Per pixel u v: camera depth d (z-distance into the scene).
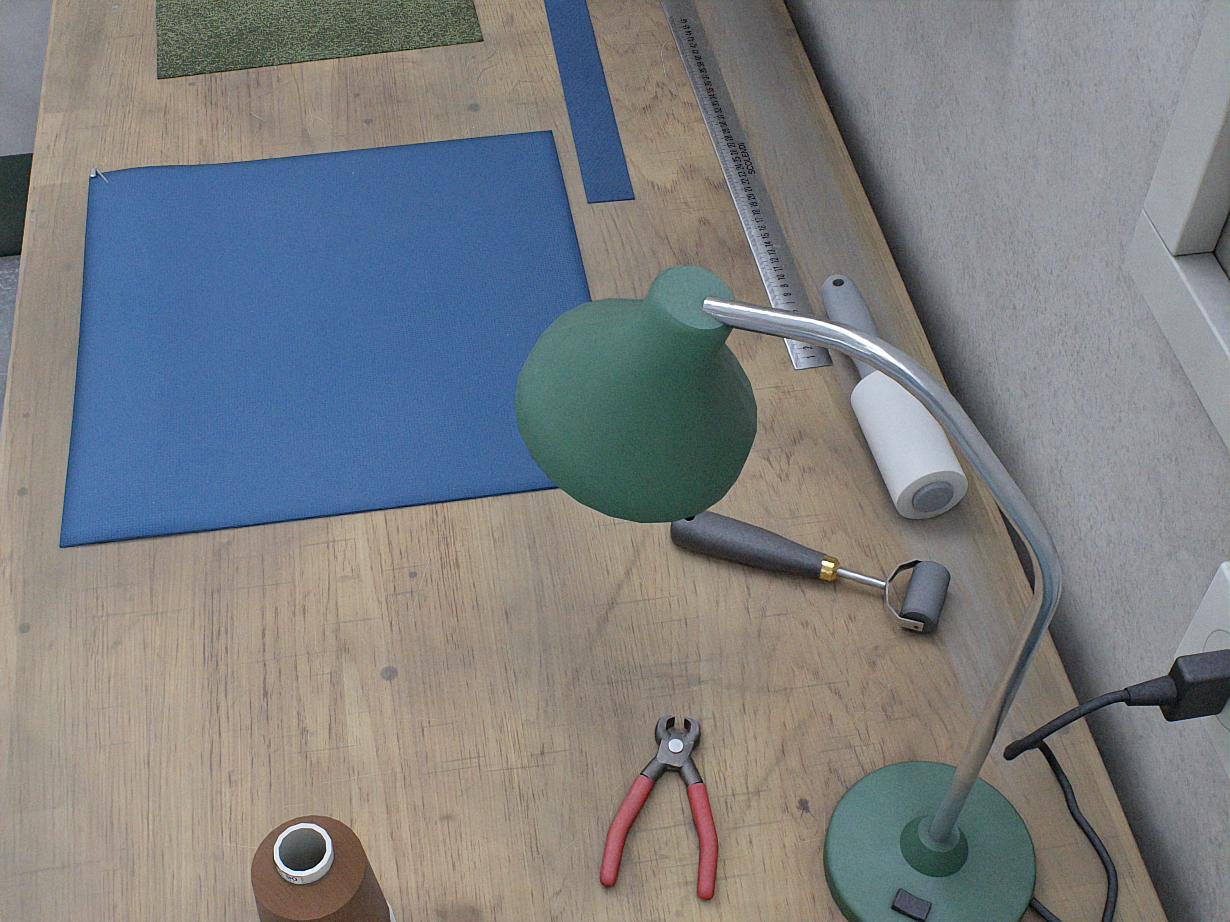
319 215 1.282
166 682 0.994
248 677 0.998
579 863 0.917
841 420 1.146
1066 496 1.025
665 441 0.690
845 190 1.315
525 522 1.082
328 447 1.120
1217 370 0.758
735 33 1.461
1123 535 0.945
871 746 0.970
